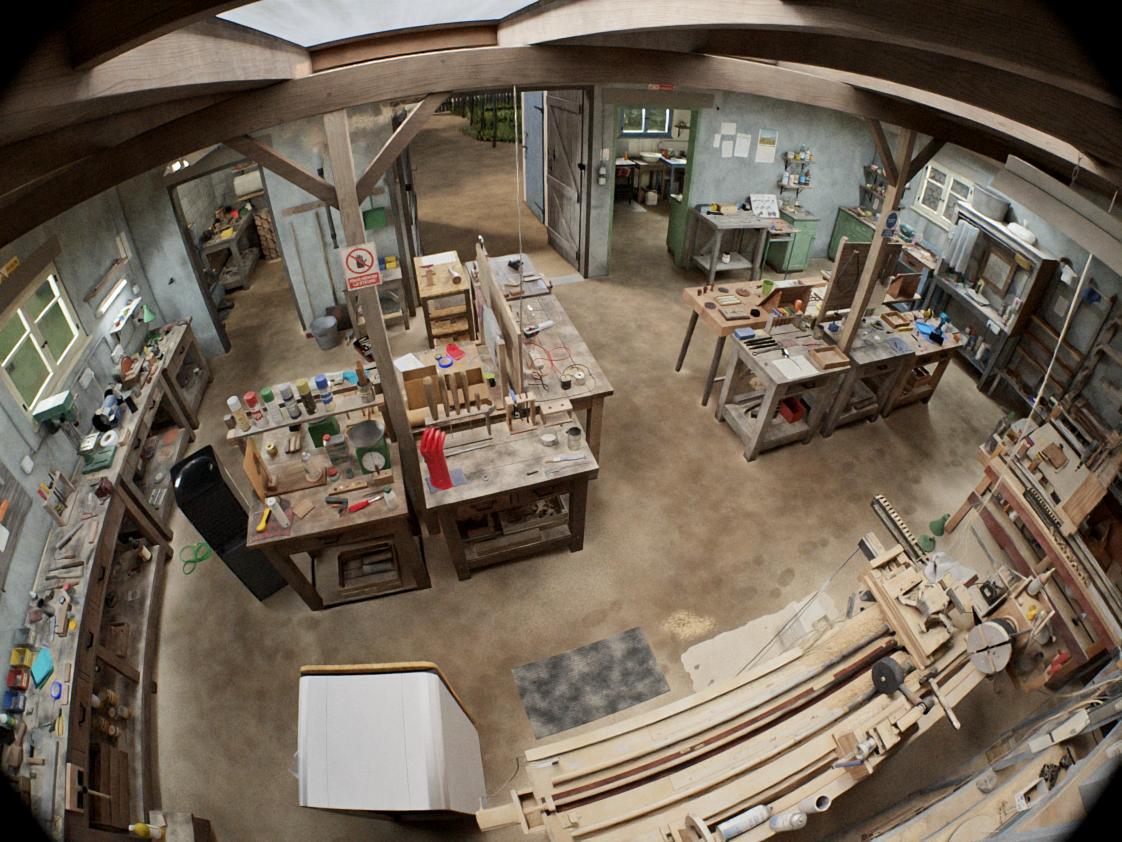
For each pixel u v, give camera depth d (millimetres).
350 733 1397
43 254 2135
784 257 5912
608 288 5657
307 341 4965
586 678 2602
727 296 3896
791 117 4928
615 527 3354
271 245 6490
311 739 1360
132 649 2236
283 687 2439
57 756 1128
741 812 1870
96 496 2299
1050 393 3845
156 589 2643
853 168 5655
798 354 3386
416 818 1964
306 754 1317
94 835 1063
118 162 1184
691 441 3928
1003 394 4481
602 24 969
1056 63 190
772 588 2980
